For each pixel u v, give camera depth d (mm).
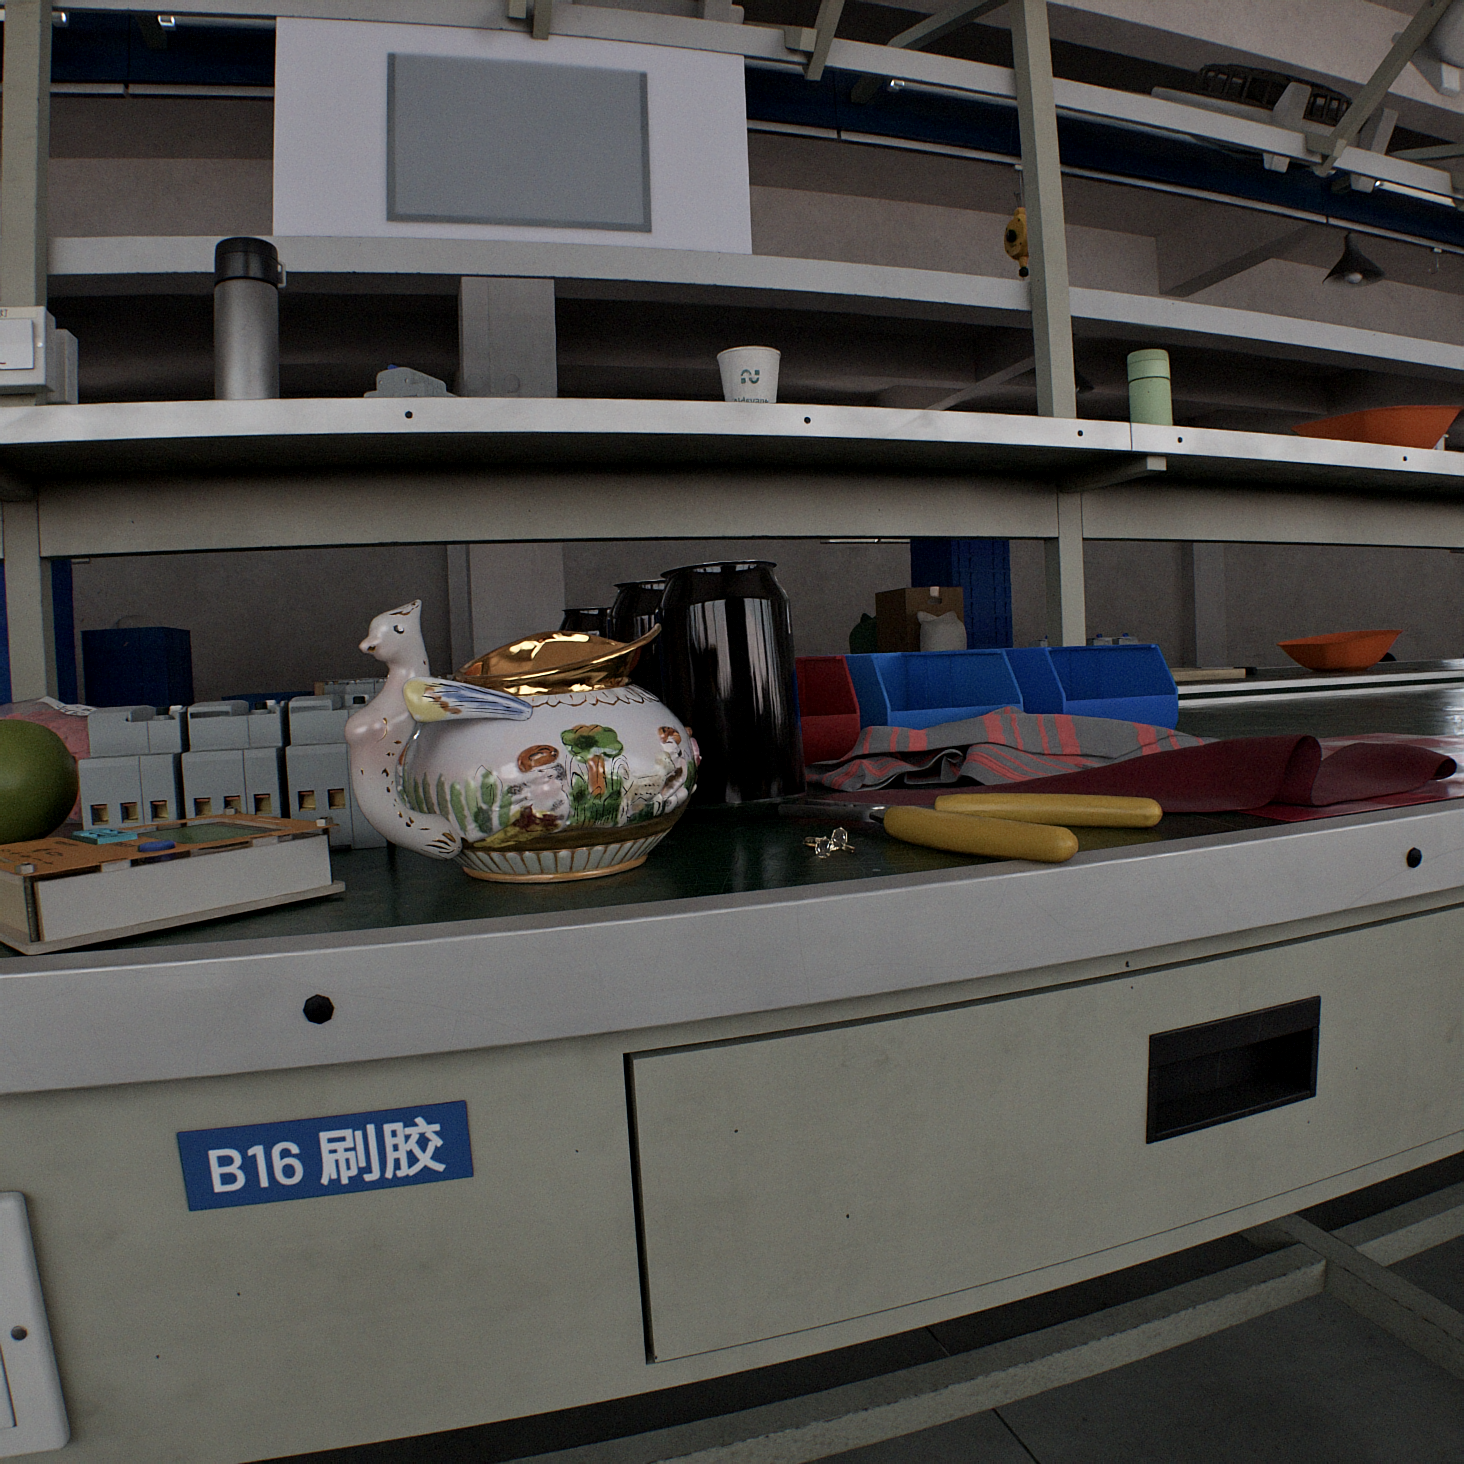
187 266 1132
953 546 6430
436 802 362
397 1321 315
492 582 5542
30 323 1008
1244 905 383
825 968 332
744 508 1310
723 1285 347
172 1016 274
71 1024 265
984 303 1442
